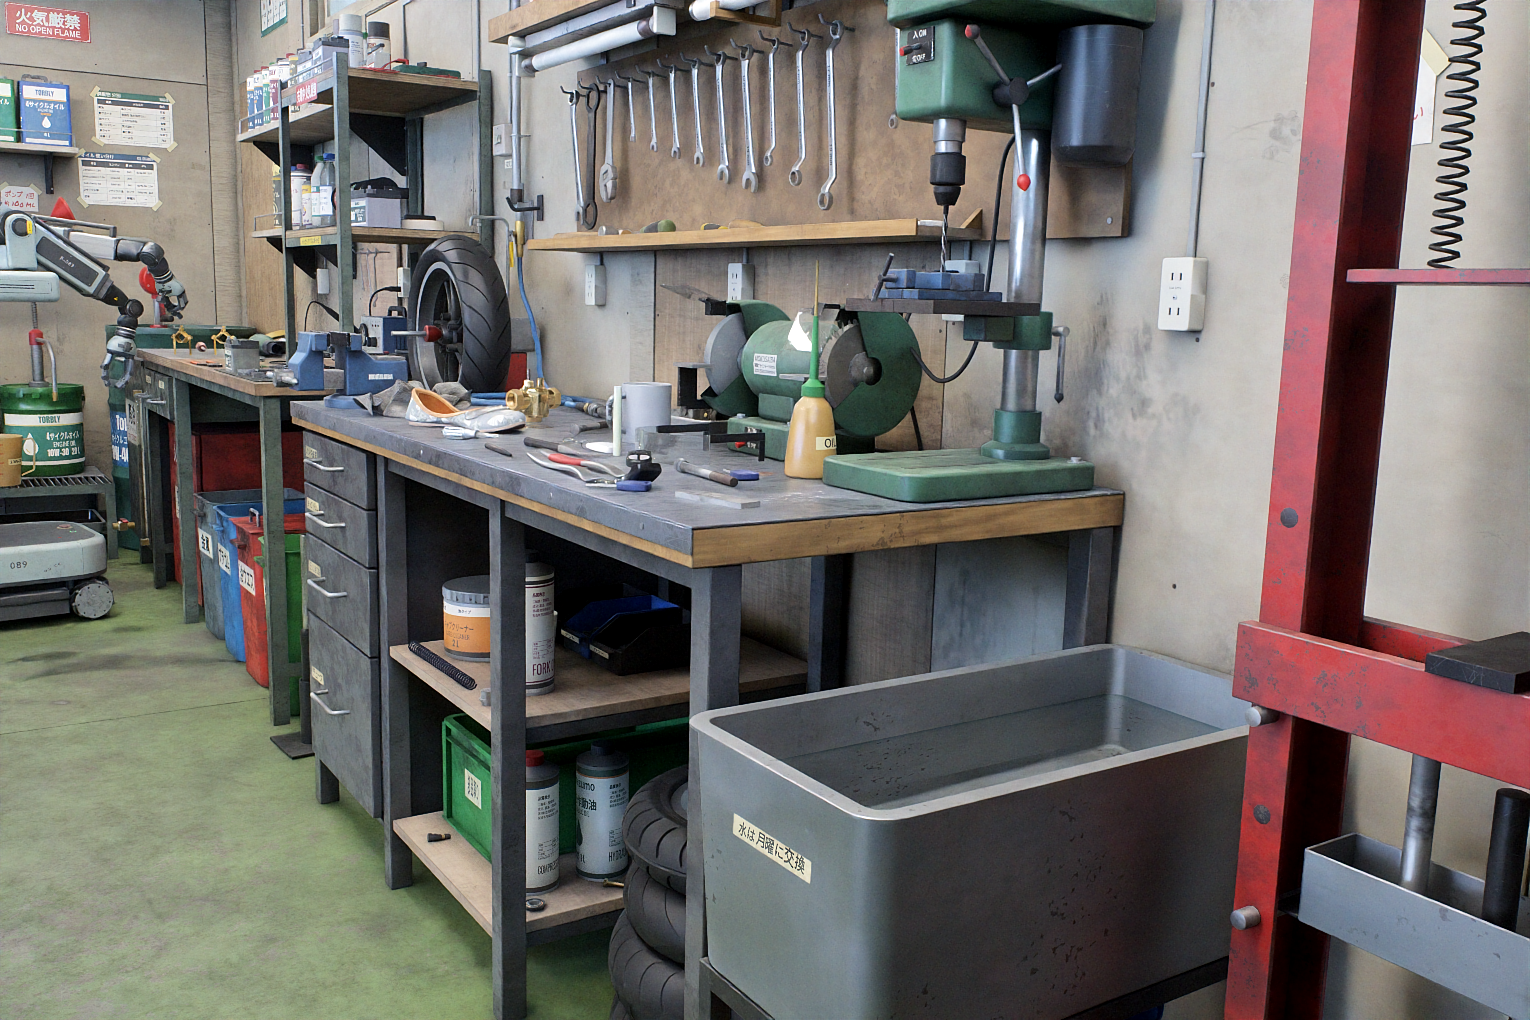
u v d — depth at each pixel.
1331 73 1.124
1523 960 1.045
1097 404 1.733
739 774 1.265
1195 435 1.606
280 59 4.362
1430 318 1.351
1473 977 1.081
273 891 2.391
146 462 4.744
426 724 2.439
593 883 2.152
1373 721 1.109
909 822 1.110
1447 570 1.354
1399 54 1.166
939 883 1.145
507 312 2.930
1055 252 1.778
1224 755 1.337
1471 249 1.312
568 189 3.022
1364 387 1.215
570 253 3.036
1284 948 1.314
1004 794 1.157
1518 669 1.016
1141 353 1.667
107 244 4.206
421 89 3.336
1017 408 1.715
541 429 2.264
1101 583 1.707
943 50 1.533
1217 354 1.571
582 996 2.063
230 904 2.337
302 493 4.208
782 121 2.253
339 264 3.213
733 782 1.276
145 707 3.405
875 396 1.855
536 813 2.082
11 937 2.198
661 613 2.336
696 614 1.405
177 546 4.616
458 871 2.183
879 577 2.148
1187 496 1.622
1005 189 1.817
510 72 3.240
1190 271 1.563
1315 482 1.165
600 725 2.037
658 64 2.594
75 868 2.463
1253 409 1.535
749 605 2.487
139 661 3.815
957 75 1.537
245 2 5.466
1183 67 1.585
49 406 5.246
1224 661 1.592
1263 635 1.194
